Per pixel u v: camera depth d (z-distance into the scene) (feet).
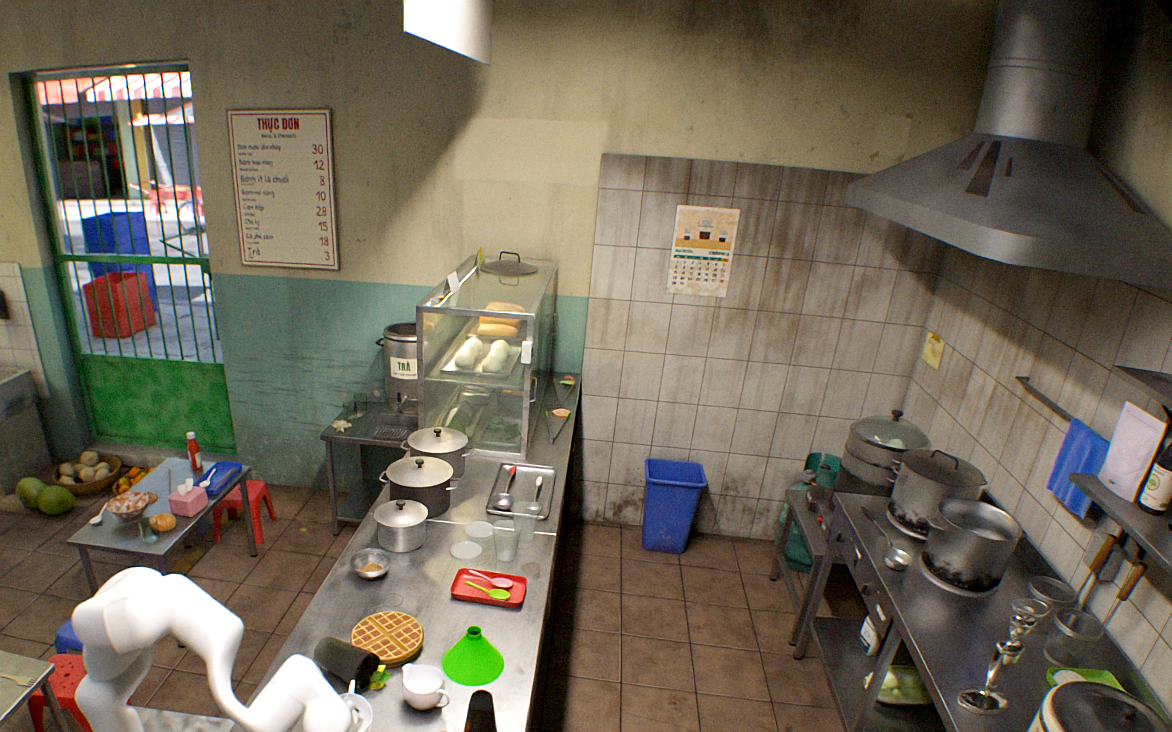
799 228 9.947
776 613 10.496
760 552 11.989
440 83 9.883
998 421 7.997
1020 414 7.536
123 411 13.850
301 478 13.436
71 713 8.219
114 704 4.280
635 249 10.482
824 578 8.918
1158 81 5.126
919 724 7.560
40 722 7.547
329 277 11.505
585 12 9.158
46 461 13.886
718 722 8.538
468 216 10.695
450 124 10.124
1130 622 5.430
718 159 9.746
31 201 11.758
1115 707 4.188
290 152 10.624
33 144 11.518
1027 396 7.419
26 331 12.928
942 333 9.633
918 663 5.865
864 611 10.568
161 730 5.198
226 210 11.257
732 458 11.757
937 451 7.571
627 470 12.181
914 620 6.283
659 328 10.965
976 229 5.264
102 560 11.129
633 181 10.048
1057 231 4.920
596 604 10.576
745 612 10.502
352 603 5.998
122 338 20.790
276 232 11.249
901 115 9.040
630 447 11.973
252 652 9.394
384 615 5.680
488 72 9.715
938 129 9.024
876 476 8.873
